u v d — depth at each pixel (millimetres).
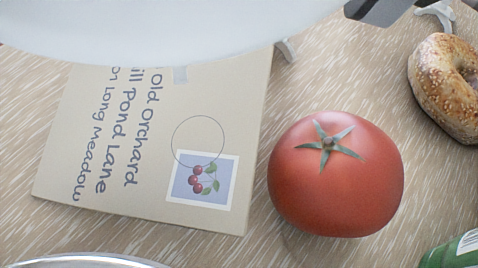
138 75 173
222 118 154
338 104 227
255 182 187
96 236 160
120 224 165
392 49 266
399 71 254
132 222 166
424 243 182
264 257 166
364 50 260
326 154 143
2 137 178
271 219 177
